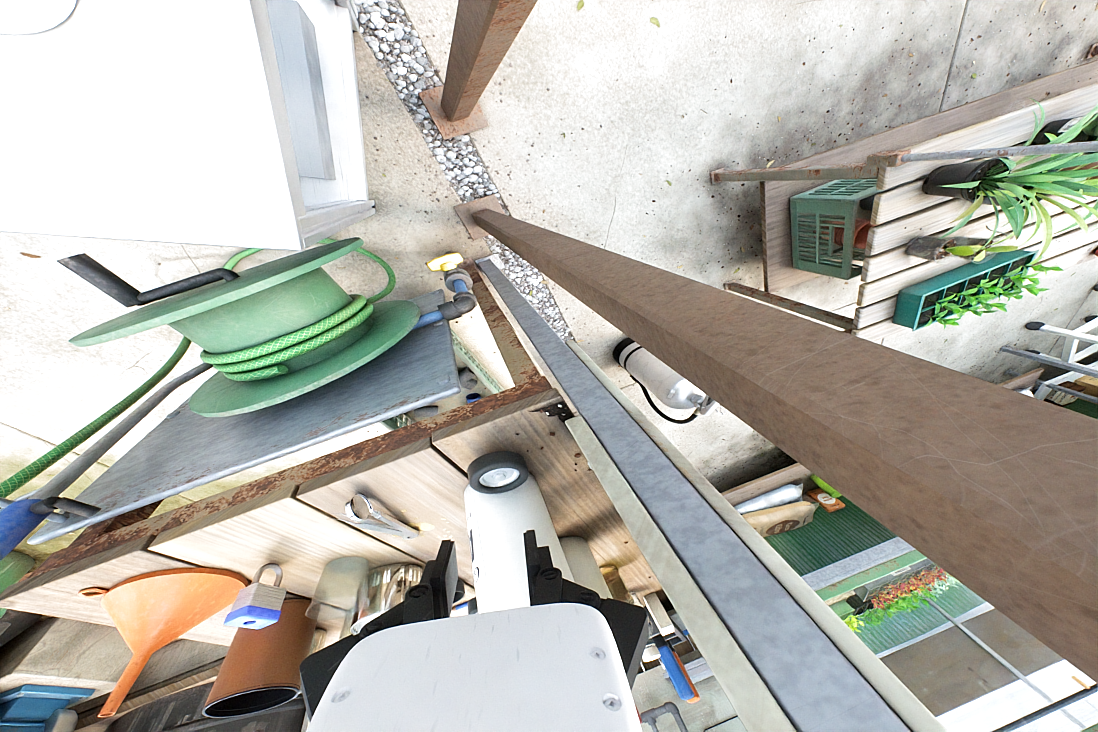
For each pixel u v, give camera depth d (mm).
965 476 89
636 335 250
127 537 394
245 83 302
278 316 459
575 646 133
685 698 743
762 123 1088
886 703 155
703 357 171
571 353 478
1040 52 1186
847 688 160
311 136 653
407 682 121
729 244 1311
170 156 316
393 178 928
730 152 1114
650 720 1726
